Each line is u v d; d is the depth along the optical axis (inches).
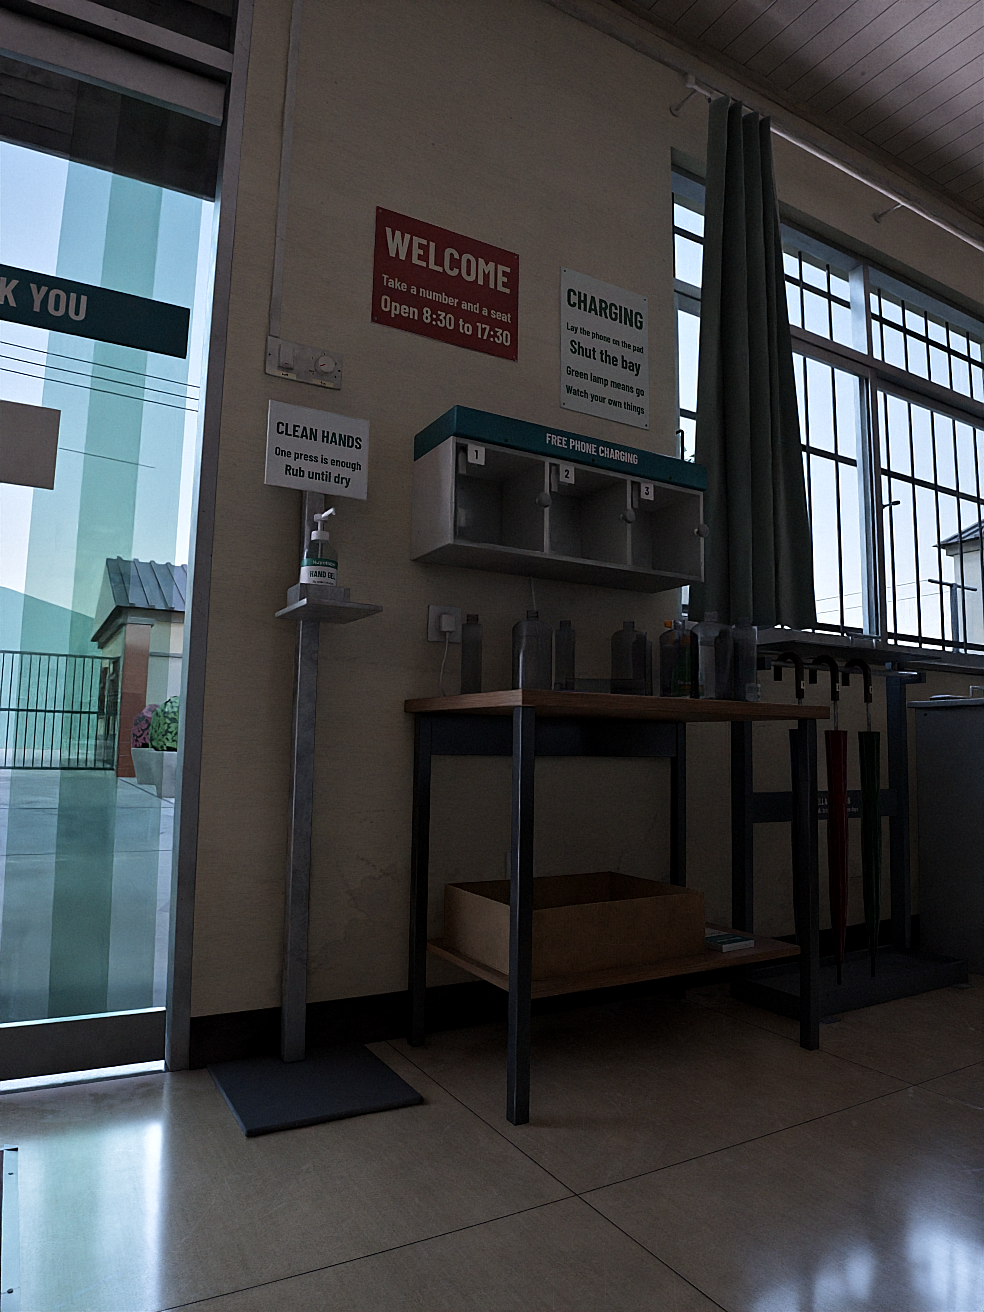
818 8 94.29
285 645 69.15
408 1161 49.40
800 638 104.01
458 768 76.12
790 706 69.25
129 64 67.66
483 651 78.44
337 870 69.71
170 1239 40.39
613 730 82.01
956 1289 36.91
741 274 91.58
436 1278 38.08
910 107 109.11
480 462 70.31
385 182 77.45
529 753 57.38
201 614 65.98
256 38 72.14
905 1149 51.04
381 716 72.84
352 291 74.84
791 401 94.86
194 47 69.25
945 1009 79.67
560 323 86.19
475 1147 51.39
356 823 70.89
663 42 98.10
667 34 98.25
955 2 92.15
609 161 91.82
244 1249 39.86
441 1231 42.03
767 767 95.78
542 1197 45.56
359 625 72.54
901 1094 59.59
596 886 77.45
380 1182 46.84
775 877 95.01
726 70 103.04
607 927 62.50
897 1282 37.61
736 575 89.14
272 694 68.27
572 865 81.37
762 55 101.74
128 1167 47.34
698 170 101.07
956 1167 48.56
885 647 112.41
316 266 73.29
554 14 89.83
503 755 78.57
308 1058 64.41
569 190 88.53
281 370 70.55
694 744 90.50
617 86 93.54
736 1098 59.18
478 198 82.55
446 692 76.17
